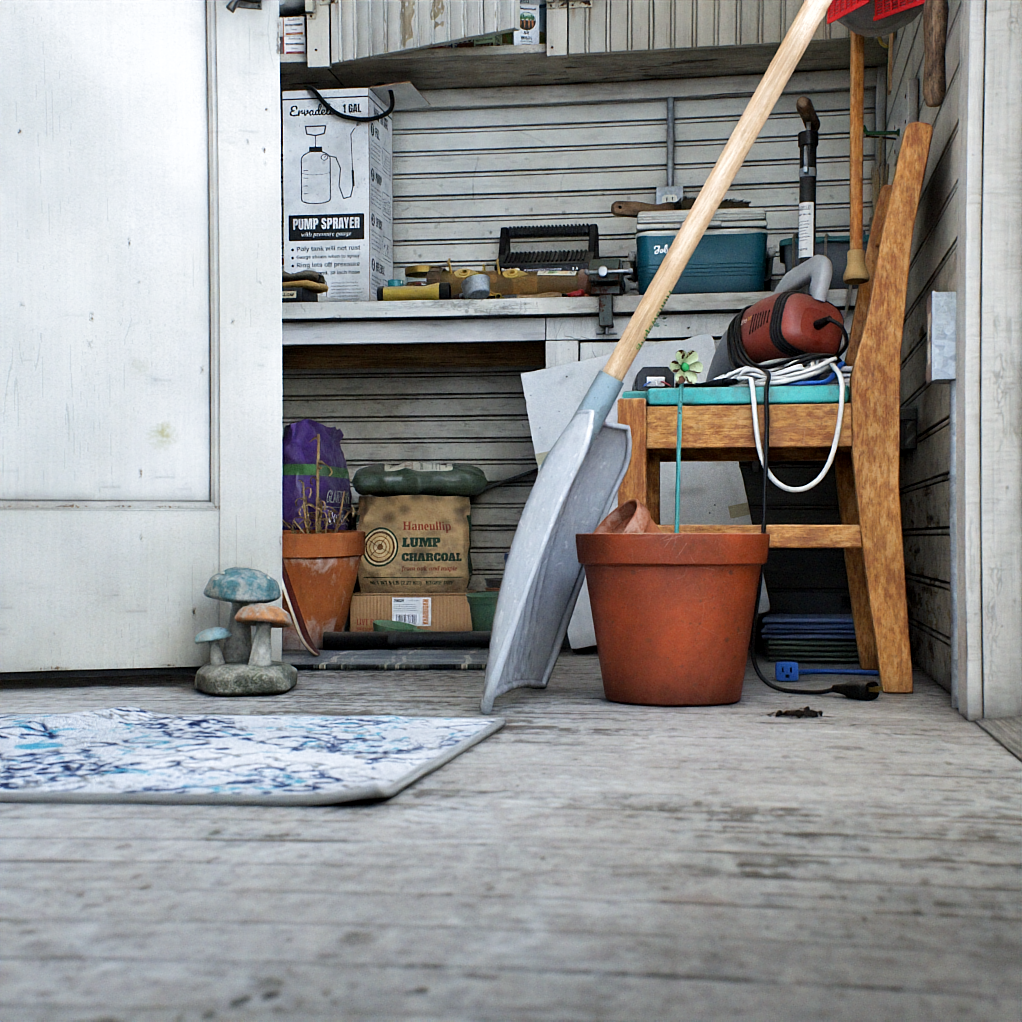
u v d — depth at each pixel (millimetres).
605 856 1162
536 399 3251
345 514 3407
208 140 2550
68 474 2488
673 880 1081
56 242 2491
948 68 2438
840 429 2391
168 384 2528
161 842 1226
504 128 3767
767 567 3272
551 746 1764
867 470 2393
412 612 3471
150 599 2504
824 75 3641
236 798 1388
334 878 1090
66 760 1619
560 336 3341
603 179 3731
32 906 1024
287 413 3831
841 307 3243
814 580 3258
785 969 865
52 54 2495
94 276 2504
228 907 1009
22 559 2459
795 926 959
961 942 930
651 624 2162
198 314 2542
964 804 1401
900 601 2383
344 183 3586
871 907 1010
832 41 3403
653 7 3442
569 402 3240
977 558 2031
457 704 2211
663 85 3693
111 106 2515
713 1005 799
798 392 2412
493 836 1236
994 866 1142
